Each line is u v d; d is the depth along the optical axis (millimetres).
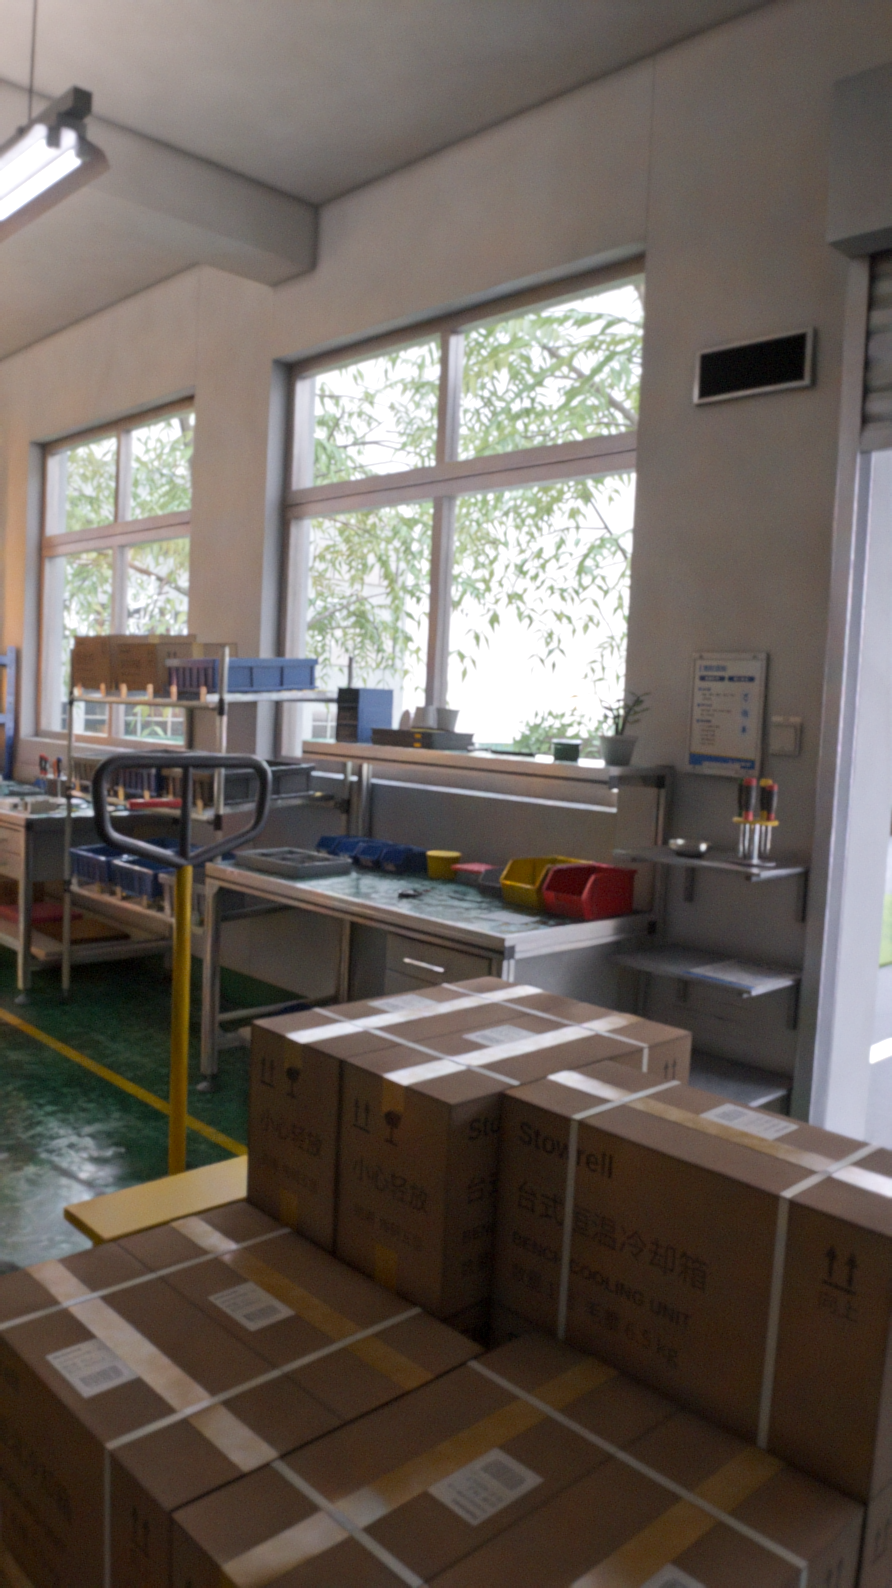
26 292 5457
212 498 4962
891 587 2902
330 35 3208
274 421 4663
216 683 3907
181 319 5132
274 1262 1734
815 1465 1277
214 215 4069
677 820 3230
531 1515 1198
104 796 2018
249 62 3366
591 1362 1498
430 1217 1604
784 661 2975
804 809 2942
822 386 2876
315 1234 1804
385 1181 1675
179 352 5148
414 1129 1625
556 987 3020
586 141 3412
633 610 3328
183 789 2138
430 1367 1472
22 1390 1449
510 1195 1624
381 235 4113
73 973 5292
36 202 2898
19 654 6472
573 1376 1464
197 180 4007
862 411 2719
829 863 2798
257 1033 1910
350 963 4197
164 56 3345
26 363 6362
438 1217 1593
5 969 5297
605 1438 1337
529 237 3590
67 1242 2694
